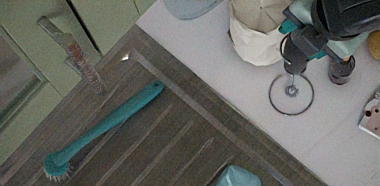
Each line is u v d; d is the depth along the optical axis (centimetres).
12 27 57.9
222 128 125.8
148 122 127.5
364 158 122.6
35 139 127.3
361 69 127.1
